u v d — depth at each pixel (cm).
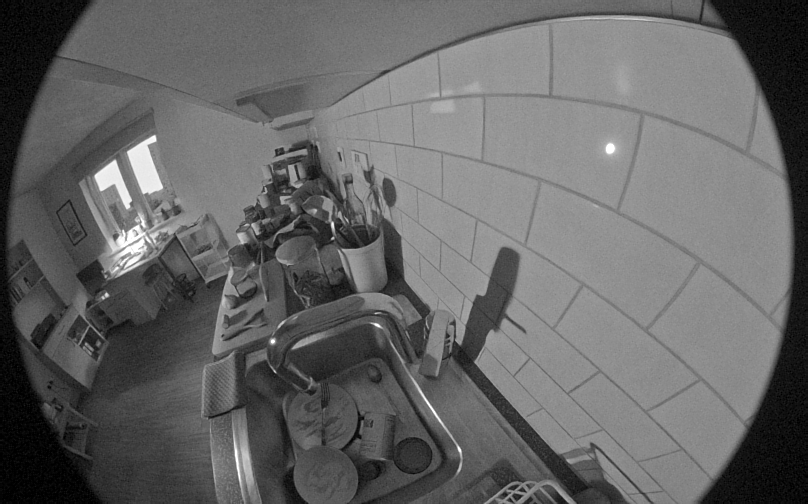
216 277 192.5
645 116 6.1
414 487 24.5
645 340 9.1
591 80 8.2
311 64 19.5
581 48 7.4
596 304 13.6
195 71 9.2
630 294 10.4
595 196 11.8
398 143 37.0
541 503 12.1
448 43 17.1
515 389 27.7
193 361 112.3
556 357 19.0
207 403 27.2
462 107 20.6
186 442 58.0
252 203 215.3
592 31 6.0
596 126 9.6
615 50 5.5
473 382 33.9
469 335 37.1
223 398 29.4
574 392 16.7
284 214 110.2
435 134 26.8
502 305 26.3
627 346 10.7
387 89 32.7
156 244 146.0
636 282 9.9
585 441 14.4
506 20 10.0
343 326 47.9
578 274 15.0
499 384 31.8
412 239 46.5
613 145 9.1
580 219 13.6
